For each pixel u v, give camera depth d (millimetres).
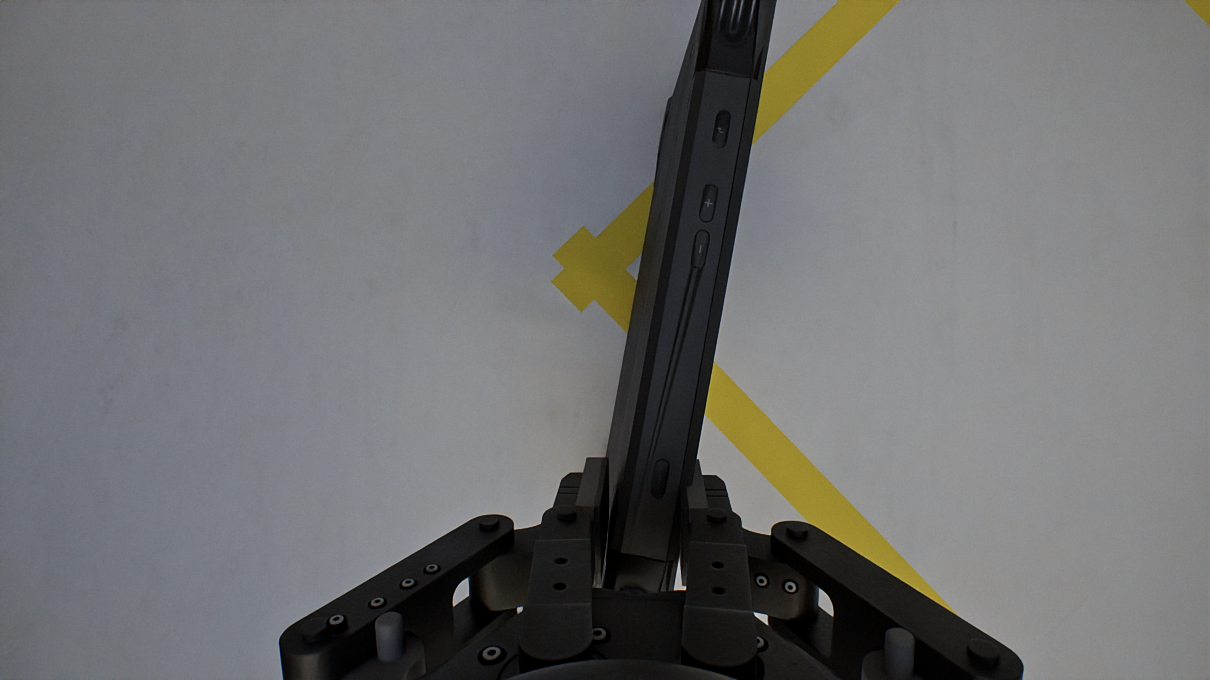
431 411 326
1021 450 329
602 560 182
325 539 324
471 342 328
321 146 330
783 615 155
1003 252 332
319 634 120
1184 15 337
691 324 184
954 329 331
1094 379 331
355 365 327
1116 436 330
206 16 331
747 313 330
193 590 322
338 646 119
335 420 326
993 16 336
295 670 117
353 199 329
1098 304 332
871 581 136
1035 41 336
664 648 118
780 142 333
